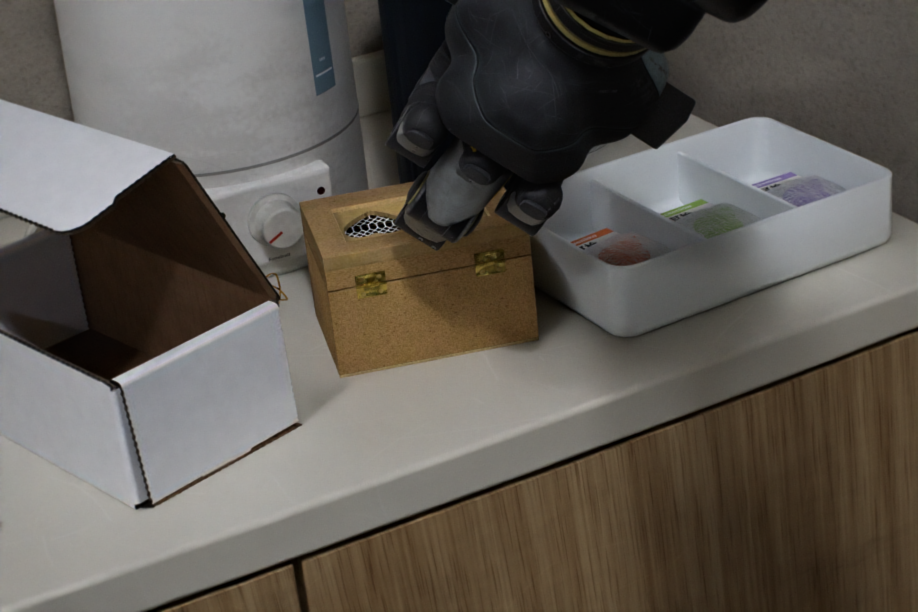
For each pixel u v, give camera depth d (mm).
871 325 1027
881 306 1026
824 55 1209
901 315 1036
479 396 969
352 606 932
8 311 1033
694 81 1362
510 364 996
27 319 1043
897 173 1177
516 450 939
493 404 960
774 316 1016
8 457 956
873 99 1176
